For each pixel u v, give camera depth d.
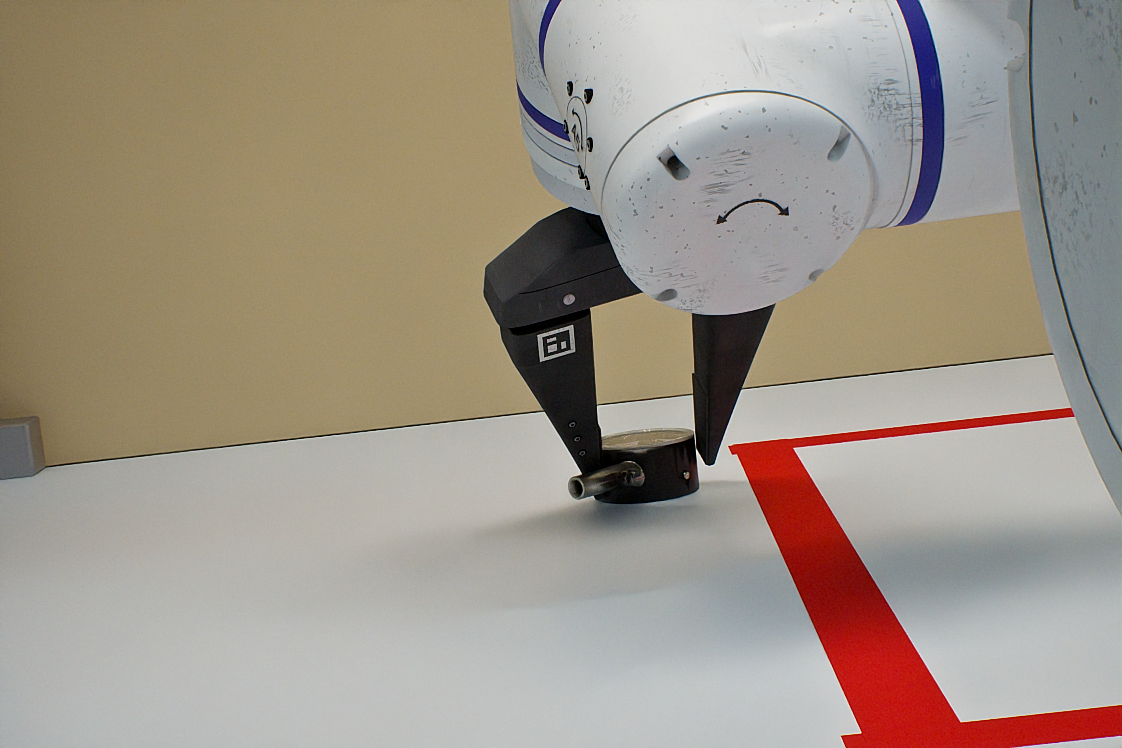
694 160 0.818
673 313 1.557
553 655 0.890
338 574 1.093
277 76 1.537
